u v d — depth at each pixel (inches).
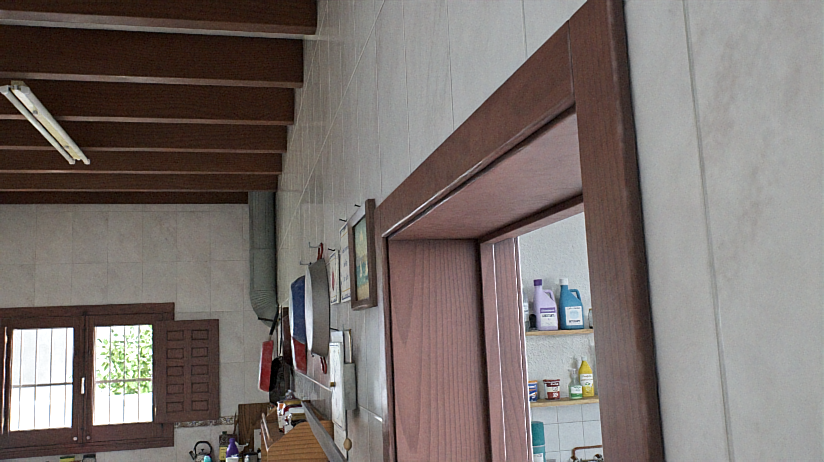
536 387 157.54
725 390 16.61
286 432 92.91
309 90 113.61
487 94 32.30
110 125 159.53
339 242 81.07
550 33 25.72
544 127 26.21
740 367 16.10
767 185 15.22
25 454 206.31
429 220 45.41
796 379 14.48
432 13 41.29
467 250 55.31
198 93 142.19
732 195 16.31
